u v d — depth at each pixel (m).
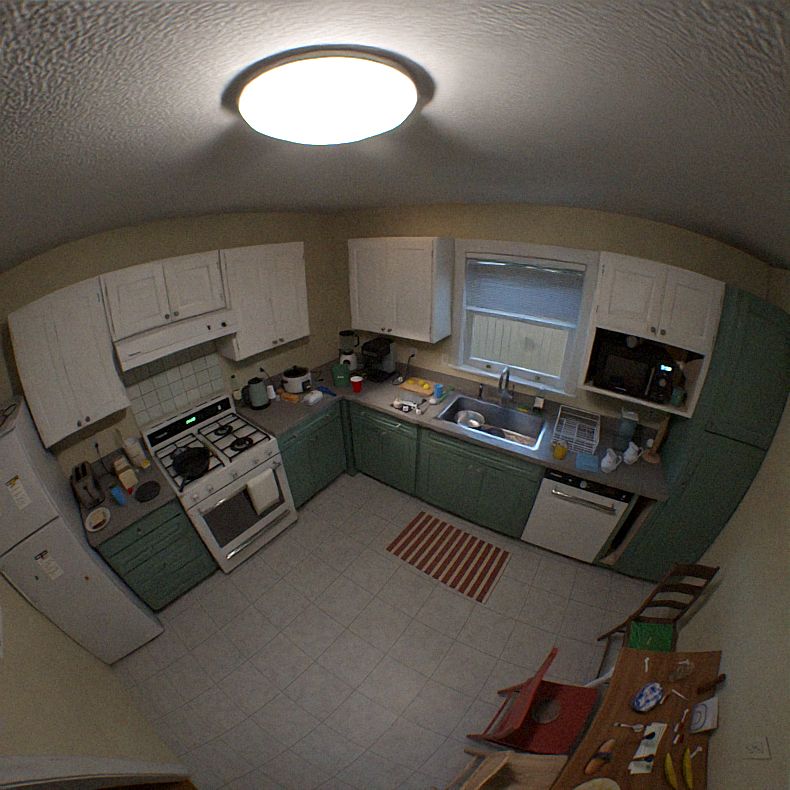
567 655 1.247
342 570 1.981
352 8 0.168
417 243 2.003
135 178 0.606
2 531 0.368
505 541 2.175
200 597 1.614
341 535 2.276
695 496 1.194
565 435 1.769
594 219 1.558
